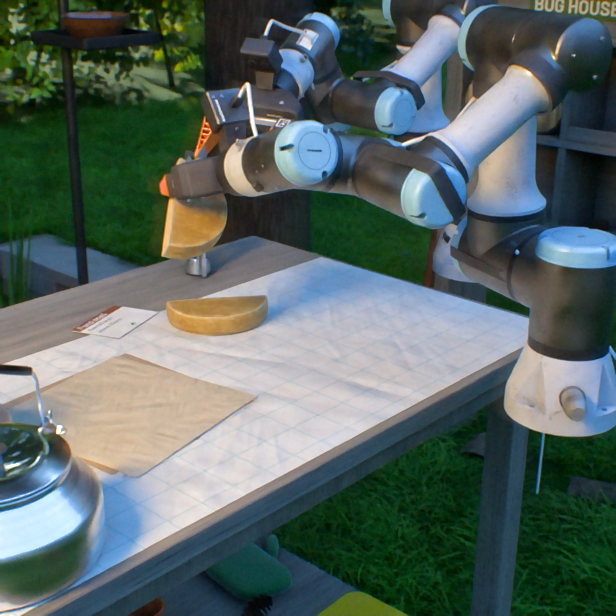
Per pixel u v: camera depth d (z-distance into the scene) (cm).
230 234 292.0
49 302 145.9
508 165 112.9
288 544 217.3
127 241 410.3
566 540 224.3
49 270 394.5
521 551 220.1
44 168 538.5
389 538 221.6
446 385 121.7
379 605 155.7
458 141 98.0
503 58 106.3
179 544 91.0
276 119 132.7
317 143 99.9
